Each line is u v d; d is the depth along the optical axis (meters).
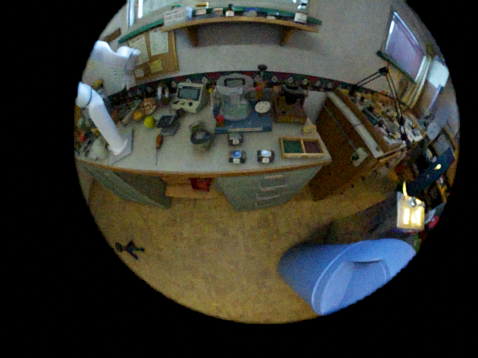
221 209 1.060
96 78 0.316
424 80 0.742
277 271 0.677
